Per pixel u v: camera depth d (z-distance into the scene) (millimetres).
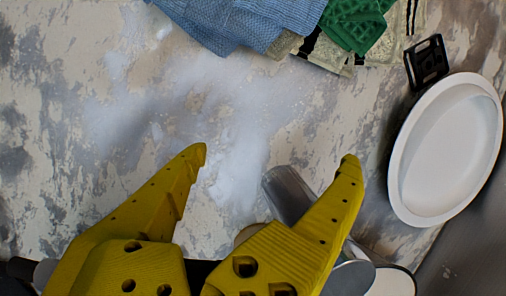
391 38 221
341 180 95
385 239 341
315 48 225
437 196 321
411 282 275
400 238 348
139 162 241
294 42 217
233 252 55
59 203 236
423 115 246
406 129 252
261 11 182
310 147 271
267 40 199
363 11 188
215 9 183
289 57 239
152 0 195
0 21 175
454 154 304
